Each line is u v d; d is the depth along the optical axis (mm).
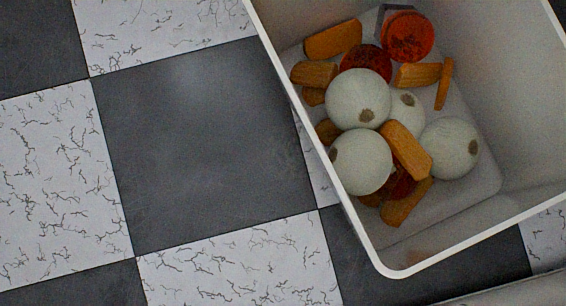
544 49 1298
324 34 1655
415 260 1261
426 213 1668
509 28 1370
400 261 1333
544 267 1662
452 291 1658
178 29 1699
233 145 1681
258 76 1692
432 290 1659
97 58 1694
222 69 1693
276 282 1660
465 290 1659
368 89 1535
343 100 1537
